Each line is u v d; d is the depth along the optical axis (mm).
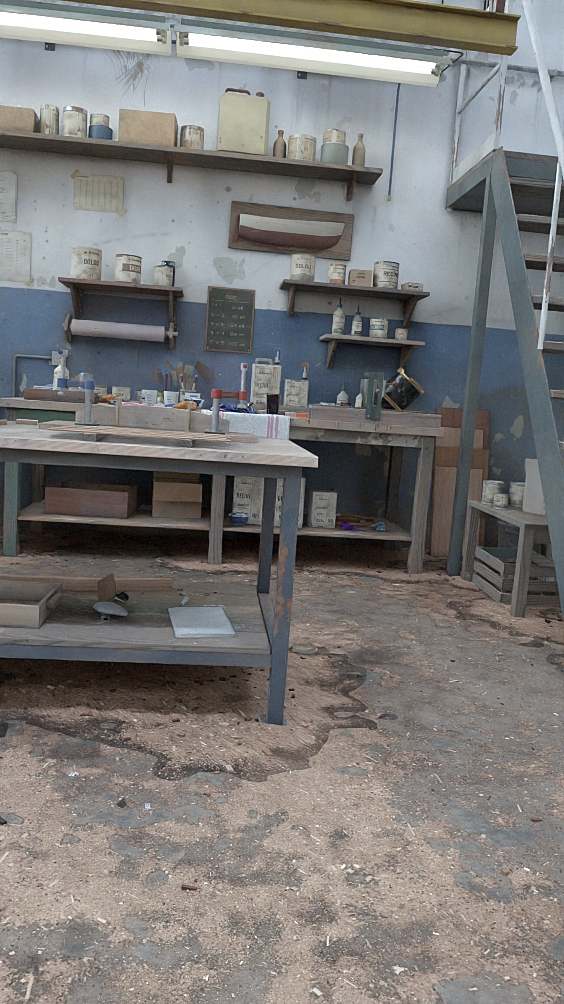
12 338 4691
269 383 4662
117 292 4713
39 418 3993
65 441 1995
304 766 1981
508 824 1767
